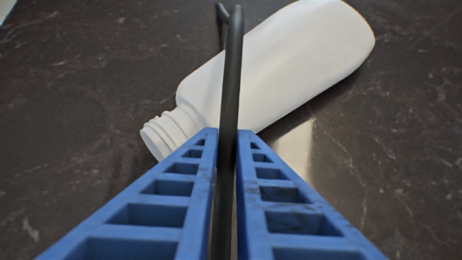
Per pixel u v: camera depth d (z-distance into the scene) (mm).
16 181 160
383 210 163
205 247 54
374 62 212
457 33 229
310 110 190
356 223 159
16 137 172
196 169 70
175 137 152
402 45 221
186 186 60
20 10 217
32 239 148
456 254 155
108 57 202
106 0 227
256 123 163
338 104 194
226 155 94
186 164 69
